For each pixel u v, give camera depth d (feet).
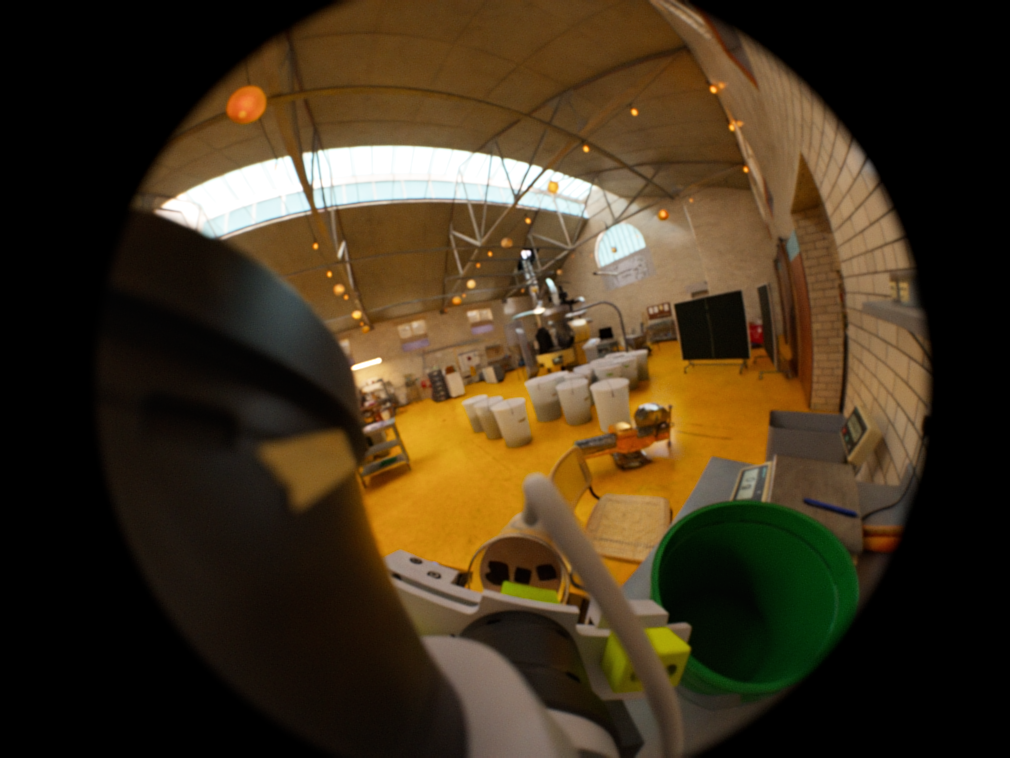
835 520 0.475
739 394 8.003
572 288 43.965
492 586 0.457
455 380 29.291
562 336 26.078
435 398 30.526
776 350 7.127
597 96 6.778
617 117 8.422
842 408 3.432
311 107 4.680
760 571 0.628
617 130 9.968
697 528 0.893
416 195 20.220
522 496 6.761
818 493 0.711
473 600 0.256
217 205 8.676
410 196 19.901
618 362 13.423
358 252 21.937
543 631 0.181
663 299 28.856
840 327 3.090
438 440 14.415
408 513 6.981
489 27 2.668
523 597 0.248
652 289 29.807
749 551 0.716
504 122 10.491
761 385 7.800
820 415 2.155
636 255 29.835
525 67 5.120
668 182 17.121
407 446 14.636
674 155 11.190
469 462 10.164
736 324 9.856
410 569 0.298
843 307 5.411
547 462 8.447
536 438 10.955
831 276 2.925
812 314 3.915
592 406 13.112
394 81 5.075
